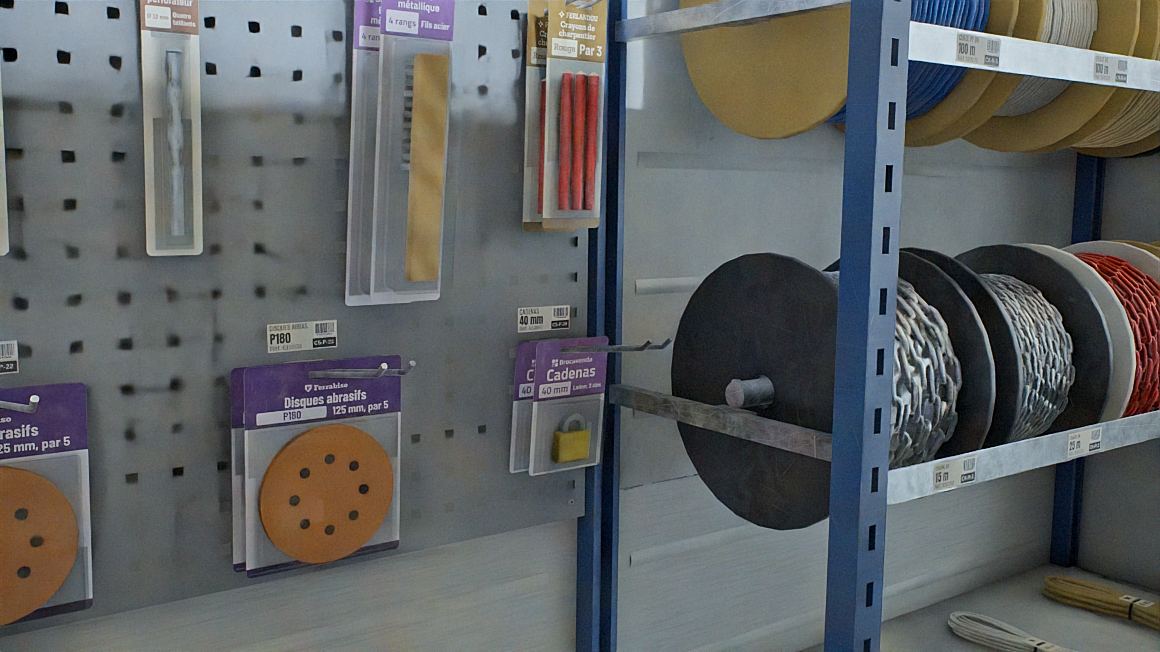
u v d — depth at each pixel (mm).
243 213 942
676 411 1106
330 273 995
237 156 933
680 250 1274
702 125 1274
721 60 1106
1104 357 1224
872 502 908
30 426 821
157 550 928
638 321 1247
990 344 1136
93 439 888
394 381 989
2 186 780
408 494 1068
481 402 1107
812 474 1042
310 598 1040
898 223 890
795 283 1044
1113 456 1782
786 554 1442
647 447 1276
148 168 876
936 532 1640
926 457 1119
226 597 991
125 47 871
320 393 947
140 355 903
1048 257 1271
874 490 928
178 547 939
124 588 915
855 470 900
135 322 898
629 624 1289
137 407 906
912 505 1597
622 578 1274
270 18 938
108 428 894
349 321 1011
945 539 1656
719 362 1136
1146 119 1327
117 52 868
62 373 869
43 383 861
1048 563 1842
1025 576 1775
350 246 995
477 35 1060
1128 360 1252
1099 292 1274
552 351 1088
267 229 956
